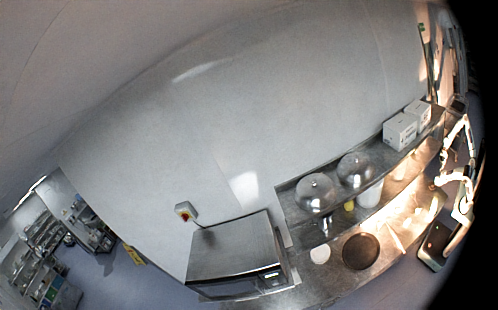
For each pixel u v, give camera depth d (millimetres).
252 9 524
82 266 3159
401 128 511
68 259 3636
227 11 460
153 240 1232
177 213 979
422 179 663
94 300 1982
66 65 251
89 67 339
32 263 1661
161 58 684
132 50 416
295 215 712
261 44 650
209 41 664
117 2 182
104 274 2723
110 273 2722
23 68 145
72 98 441
